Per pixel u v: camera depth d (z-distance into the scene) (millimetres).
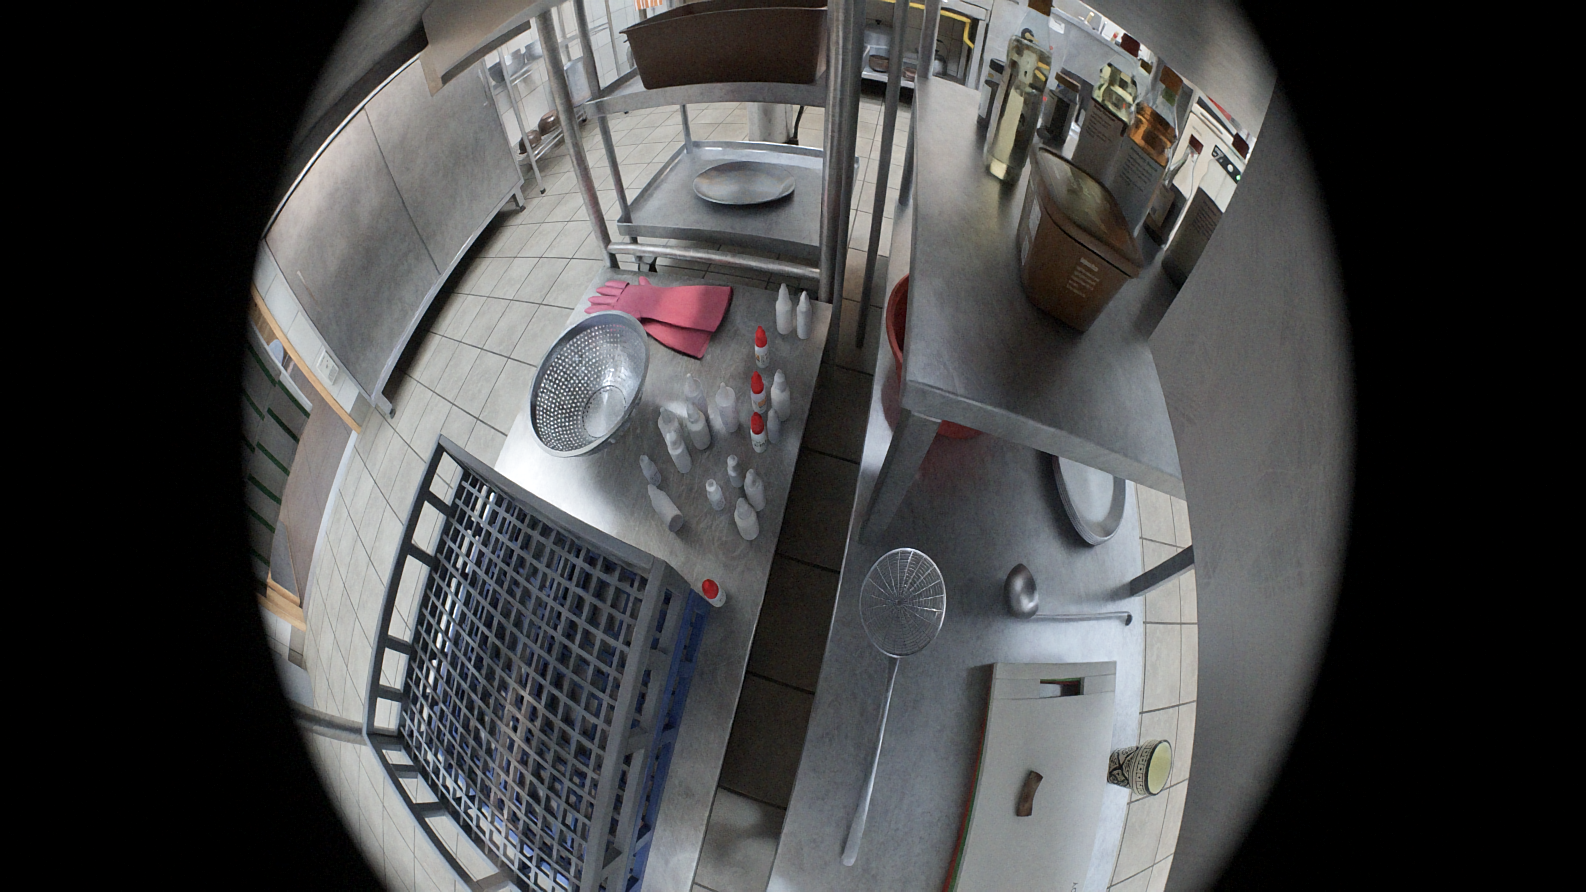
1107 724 352
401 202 670
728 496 591
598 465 610
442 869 243
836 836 357
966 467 601
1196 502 69
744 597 522
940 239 347
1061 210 226
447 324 1048
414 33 157
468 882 133
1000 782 346
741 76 580
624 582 523
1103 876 234
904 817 364
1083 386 269
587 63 517
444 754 257
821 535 728
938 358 277
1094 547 524
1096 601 479
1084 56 1012
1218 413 62
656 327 737
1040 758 352
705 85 538
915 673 461
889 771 399
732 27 494
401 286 782
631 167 1439
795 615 659
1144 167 268
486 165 1037
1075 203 241
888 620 494
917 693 448
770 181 936
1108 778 325
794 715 576
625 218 837
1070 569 511
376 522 653
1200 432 70
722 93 547
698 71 579
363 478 717
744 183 933
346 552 574
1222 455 59
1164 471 230
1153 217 413
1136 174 283
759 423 568
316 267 344
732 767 529
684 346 715
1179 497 243
